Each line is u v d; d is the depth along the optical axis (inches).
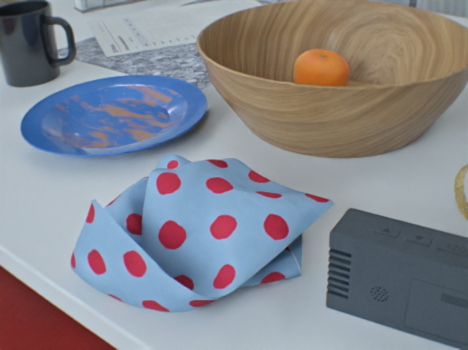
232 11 39.45
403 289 13.68
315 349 14.08
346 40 28.11
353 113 19.22
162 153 22.94
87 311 15.77
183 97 25.87
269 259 14.70
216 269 14.86
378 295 14.15
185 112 24.58
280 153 22.47
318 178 20.80
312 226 18.40
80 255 15.68
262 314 15.22
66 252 17.84
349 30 28.08
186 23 37.55
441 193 19.58
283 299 15.66
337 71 25.16
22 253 17.87
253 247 14.68
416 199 19.36
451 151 21.99
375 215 14.46
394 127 20.05
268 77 27.44
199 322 15.07
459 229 17.81
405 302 13.82
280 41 27.99
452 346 13.70
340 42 28.17
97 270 15.30
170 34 35.71
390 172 20.90
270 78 27.48
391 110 19.26
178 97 26.06
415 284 13.43
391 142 21.15
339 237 13.94
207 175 16.17
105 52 33.52
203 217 15.42
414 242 13.43
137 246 14.27
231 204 15.46
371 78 27.55
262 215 15.26
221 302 15.68
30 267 17.31
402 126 20.19
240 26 26.77
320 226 18.37
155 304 14.70
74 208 19.91
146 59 32.22
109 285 15.22
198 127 24.72
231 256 14.61
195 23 37.44
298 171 21.28
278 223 15.26
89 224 15.14
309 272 16.54
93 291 16.26
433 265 12.94
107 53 33.34
